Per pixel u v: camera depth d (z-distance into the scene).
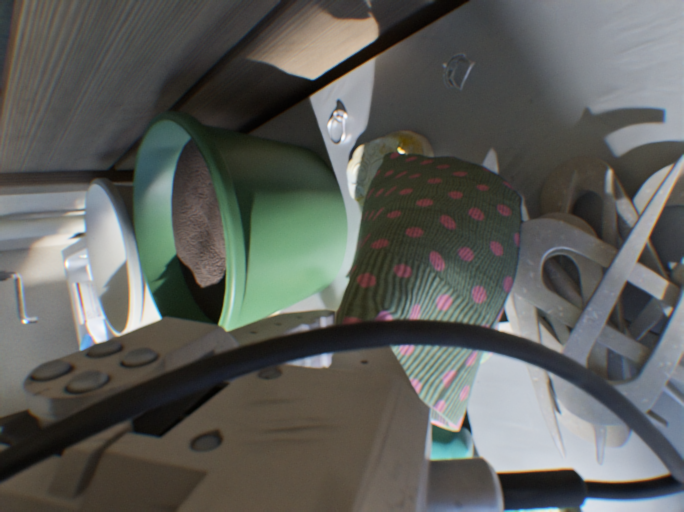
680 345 0.147
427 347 0.150
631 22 0.172
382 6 0.245
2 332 1.416
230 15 0.227
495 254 0.165
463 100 0.233
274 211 0.261
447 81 0.237
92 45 0.231
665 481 0.069
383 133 0.278
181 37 0.240
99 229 0.486
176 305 0.340
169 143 0.313
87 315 0.994
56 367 0.070
